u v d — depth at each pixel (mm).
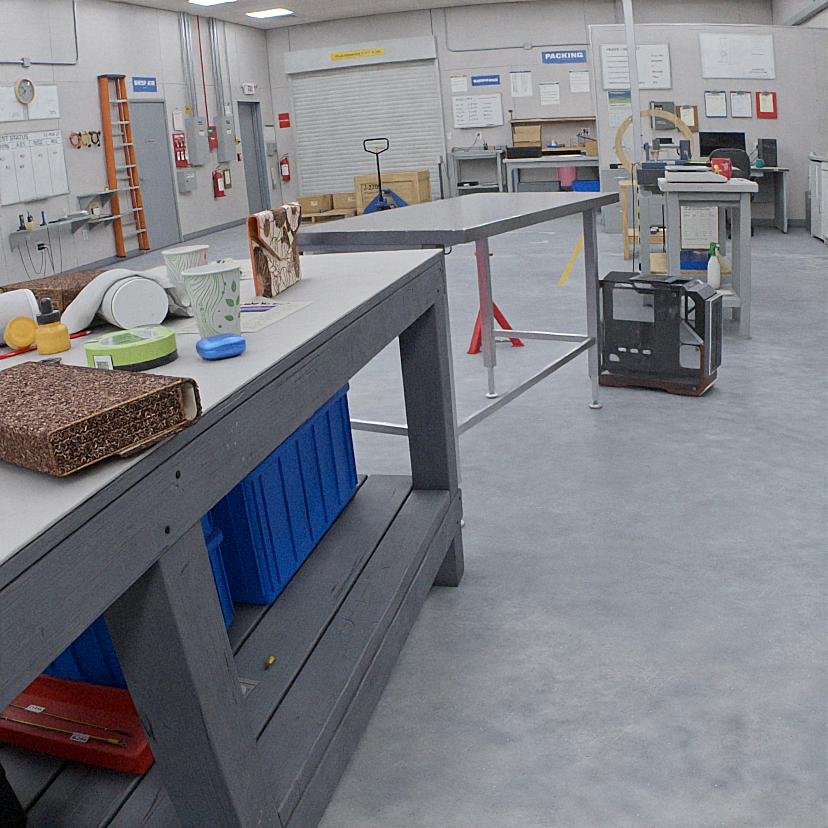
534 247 7836
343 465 1918
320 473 1765
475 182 13145
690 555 2149
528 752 1491
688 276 4929
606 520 2389
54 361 1099
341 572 1655
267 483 1522
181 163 11032
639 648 1779
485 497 2606
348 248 2242
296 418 1094
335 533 1823
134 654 834
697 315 3237
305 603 1550
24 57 7627
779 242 7578
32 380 822
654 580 2048
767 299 5103
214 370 999
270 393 1015
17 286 1437
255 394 976
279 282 1475
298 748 1152
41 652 593
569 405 3380
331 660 1366
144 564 744
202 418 849
